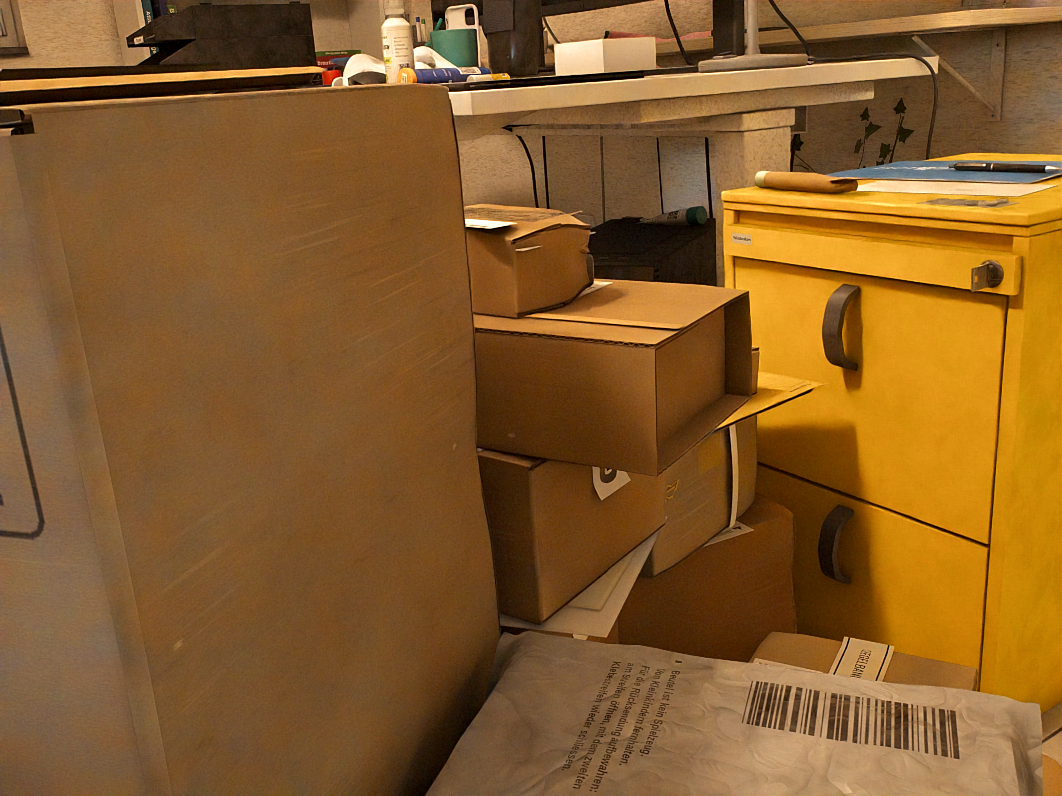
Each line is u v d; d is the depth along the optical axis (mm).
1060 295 1005
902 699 667
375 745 602
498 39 1476
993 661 1095
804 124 1647
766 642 1034
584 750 628
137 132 394
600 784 600
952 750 615
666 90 1260
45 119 353
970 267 1002
